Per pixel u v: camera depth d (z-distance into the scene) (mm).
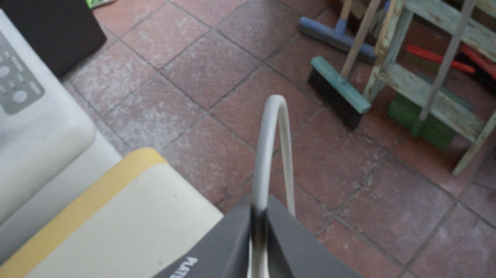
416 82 1311
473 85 1480
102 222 429
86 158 559
